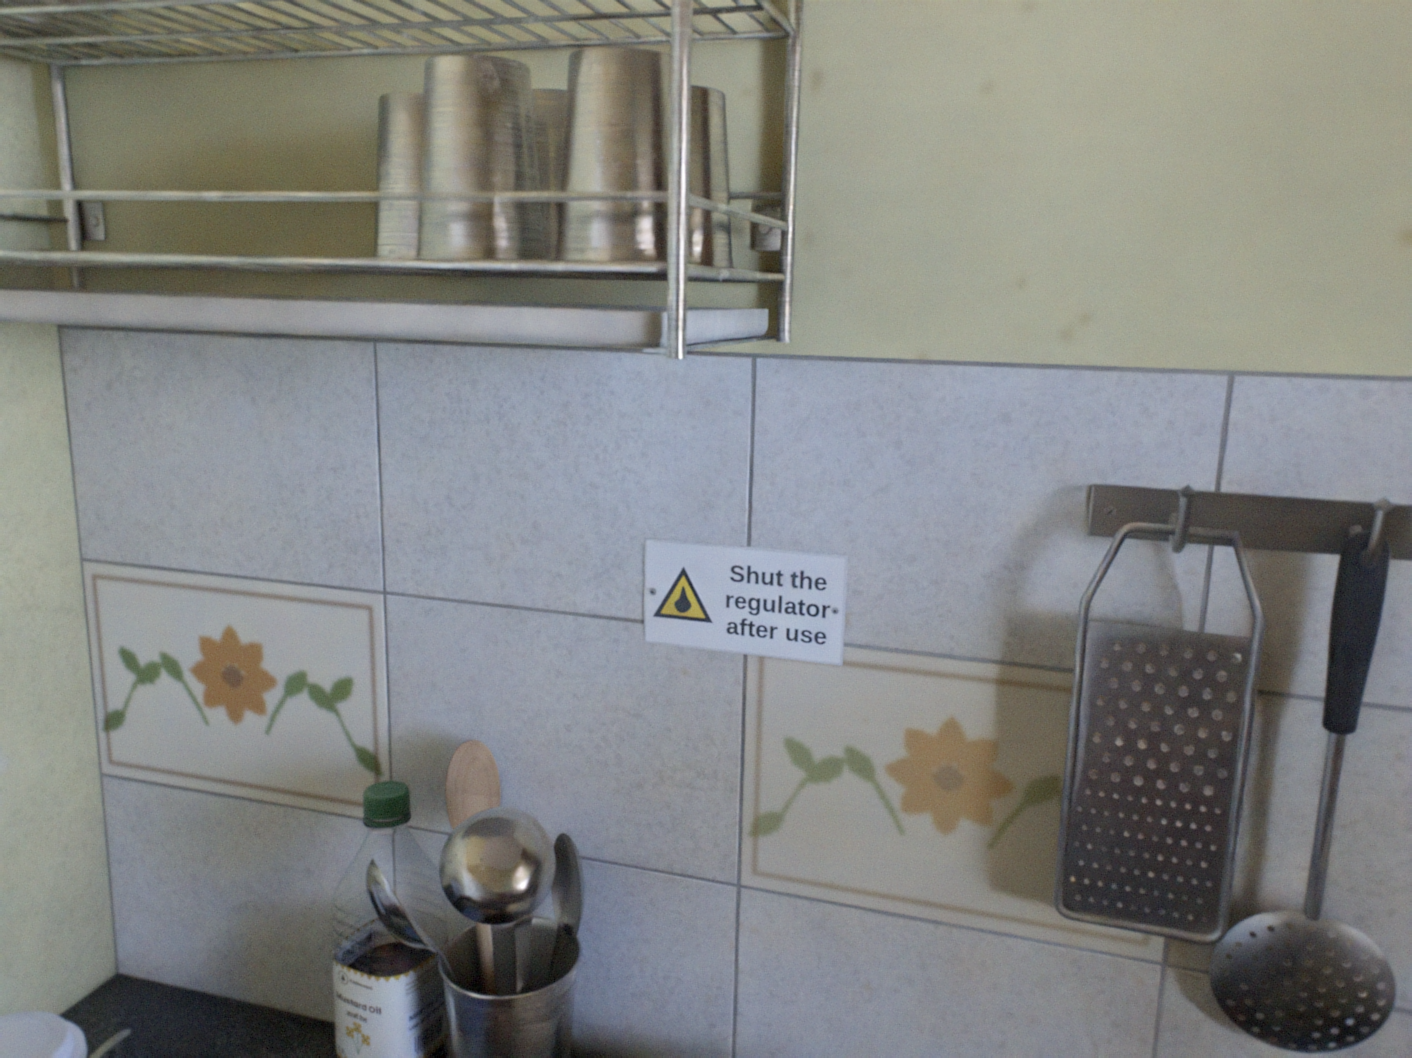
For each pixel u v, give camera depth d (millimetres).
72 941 999
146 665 969
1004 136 689
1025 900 775
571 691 851
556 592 838
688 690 821
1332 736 670
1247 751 679
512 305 792
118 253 616
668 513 800
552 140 672
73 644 971
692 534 797
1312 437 669
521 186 596
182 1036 964
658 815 848
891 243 721
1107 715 703
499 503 838
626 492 806
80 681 981
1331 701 663
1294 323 662
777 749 809
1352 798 700
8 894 931
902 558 755
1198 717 687
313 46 788
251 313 604
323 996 981
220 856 985
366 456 865
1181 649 682
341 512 881
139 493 936
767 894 834
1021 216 695
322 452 876
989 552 737
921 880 795
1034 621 737
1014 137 688
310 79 821
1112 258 684
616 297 783
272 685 933
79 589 972
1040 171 687
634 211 560
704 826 839
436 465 848
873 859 803
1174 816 703
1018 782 761
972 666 755
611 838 865
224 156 854
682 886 854
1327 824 681
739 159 740
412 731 901
